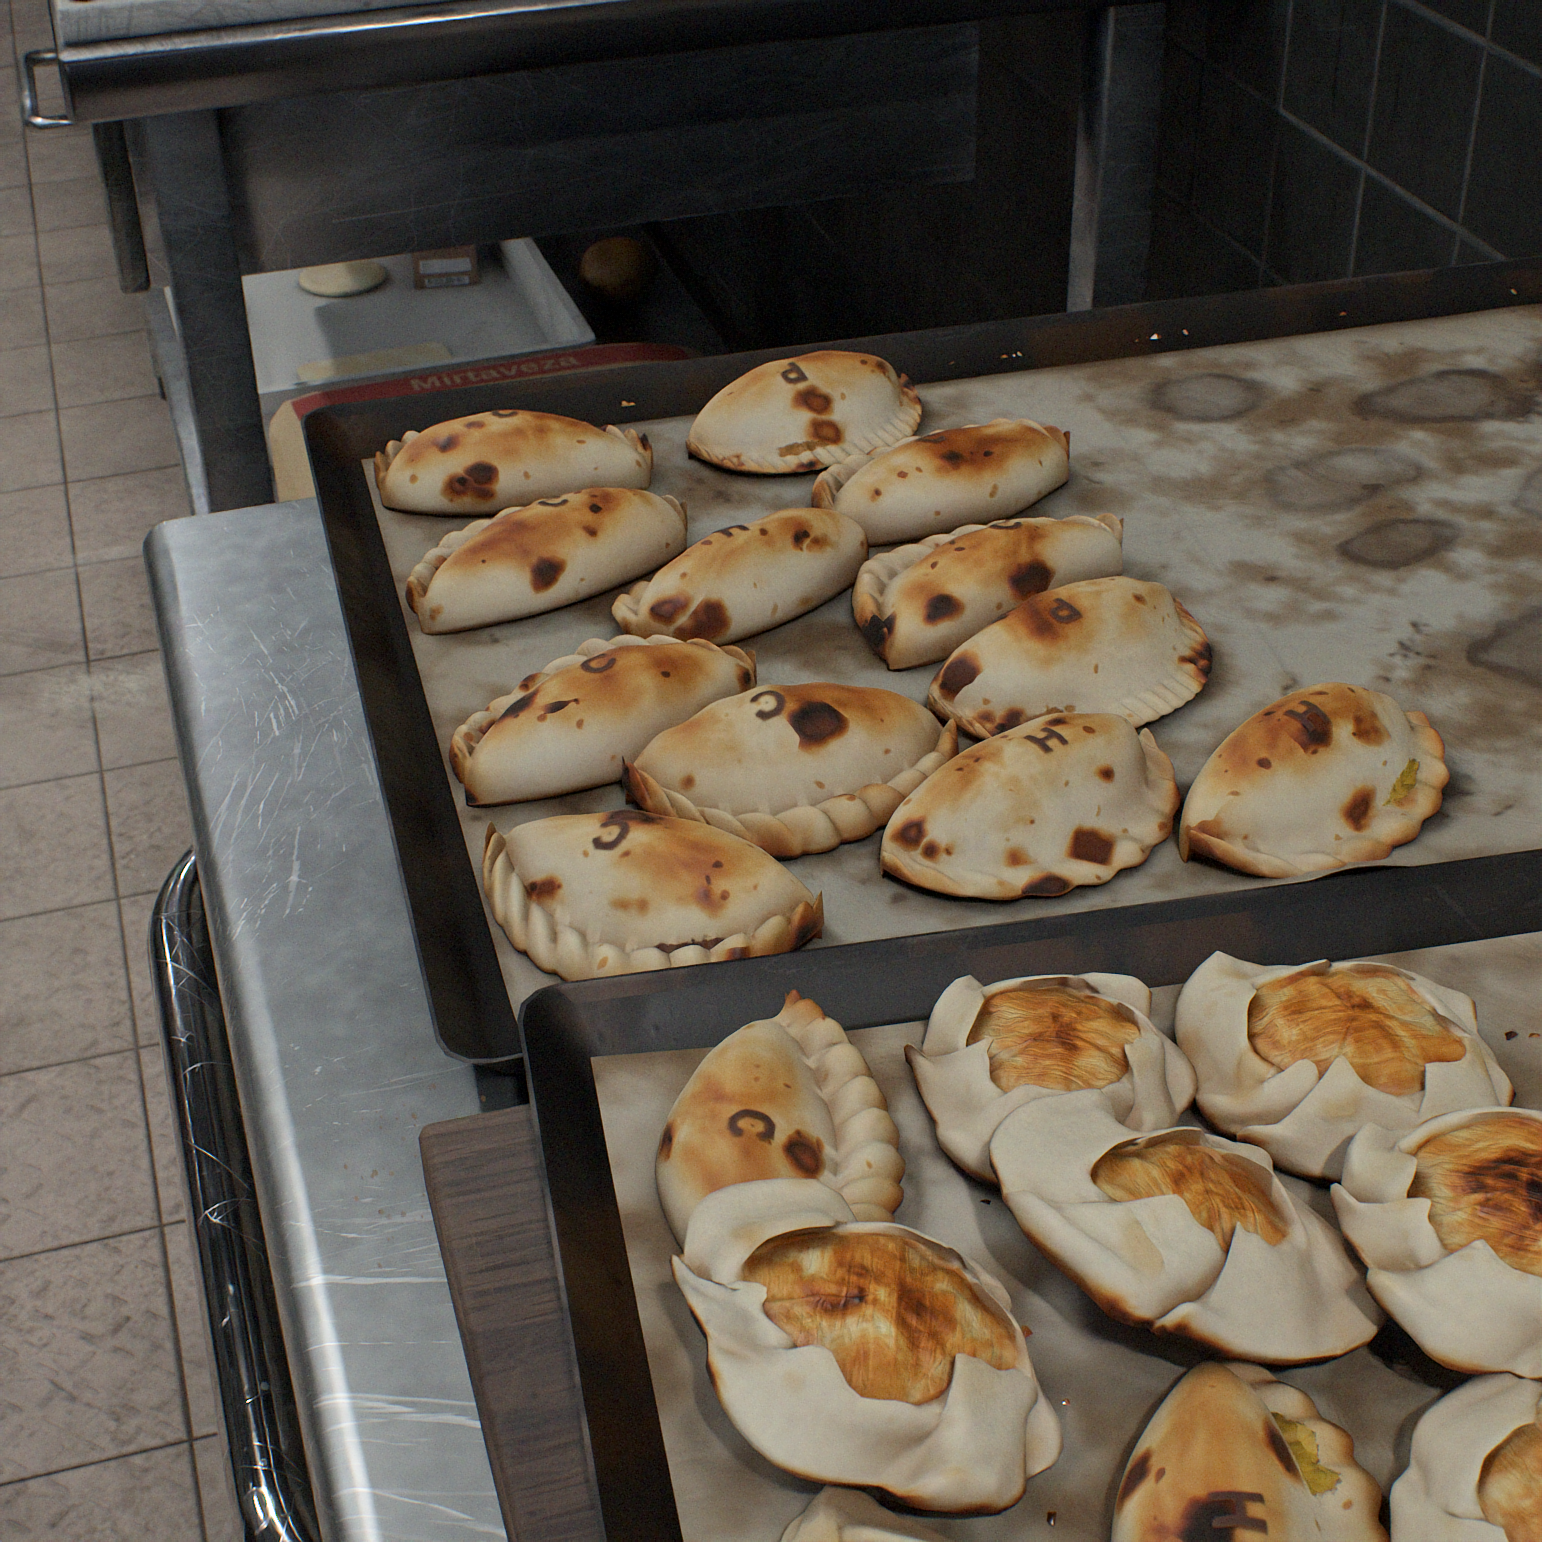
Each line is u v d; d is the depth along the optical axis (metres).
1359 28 1.275
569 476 0.854
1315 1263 0.494
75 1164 1.783
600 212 1.429
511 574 0.787
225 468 1.372
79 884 2.079
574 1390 0.495
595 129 1.398
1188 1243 0.479
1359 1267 0.497
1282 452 0.893
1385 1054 0.544
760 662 0.773
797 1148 0.525
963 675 0.731
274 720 0.753
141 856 2.113
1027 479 0.846
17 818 2.165
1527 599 0.797
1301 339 0.981
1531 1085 0.565
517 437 0.850
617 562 0.803
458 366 2.306
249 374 1.344
